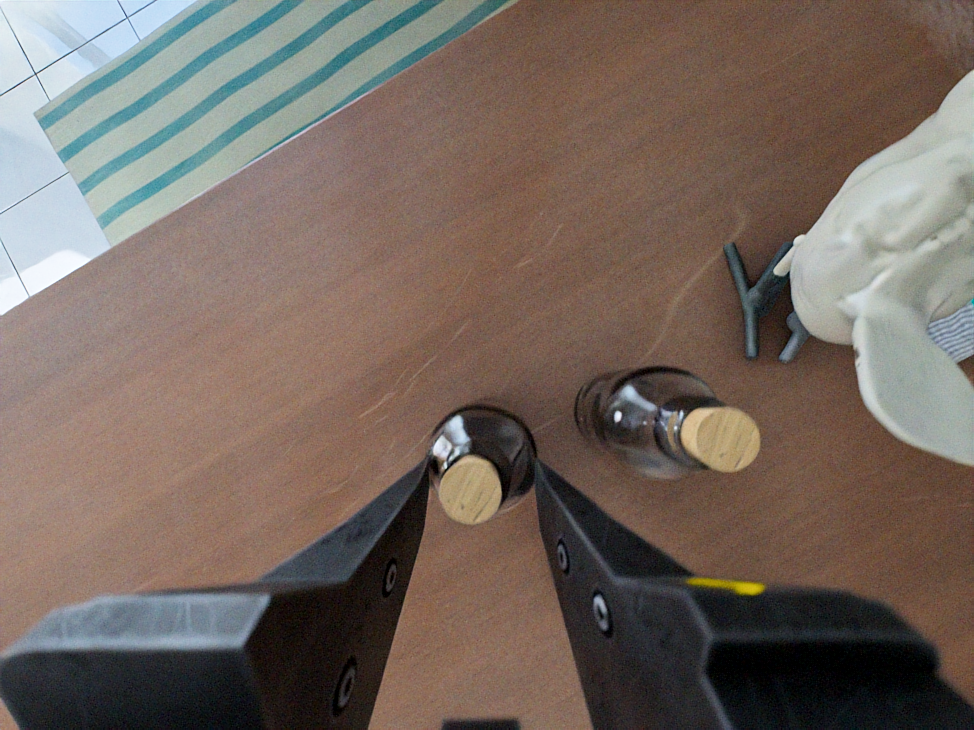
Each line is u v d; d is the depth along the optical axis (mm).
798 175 190
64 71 1016
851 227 125
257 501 194
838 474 183
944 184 110
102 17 1019
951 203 110
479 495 90
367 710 77
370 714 78
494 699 185
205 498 196
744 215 191
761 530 183
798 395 185
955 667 176
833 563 181
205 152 983
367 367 195
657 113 195
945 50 190
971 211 110
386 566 83
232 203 203
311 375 196
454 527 189
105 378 201
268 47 990
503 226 196
